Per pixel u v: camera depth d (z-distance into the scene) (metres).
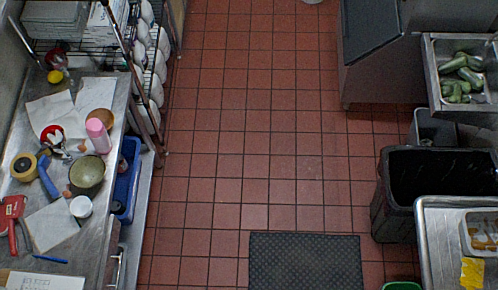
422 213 1.891
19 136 2.103
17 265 1.850
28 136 2.102
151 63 2.902
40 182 2.003
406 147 2.347
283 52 3.399
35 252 1.872
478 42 2.359
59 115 2.140
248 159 3.033
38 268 1.844
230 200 2.914
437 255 1.849
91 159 1.991
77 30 2.181
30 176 1.976
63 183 1.999
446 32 2.489
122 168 2.635
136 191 2.632
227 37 3.469
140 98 2.732
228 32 3.489
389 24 2.548
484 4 2.276
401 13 2.542
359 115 3.159
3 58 2.040
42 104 2.168
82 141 2.061
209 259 2.757
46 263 1.852
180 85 3.293
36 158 2.009
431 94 2.304
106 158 2.046
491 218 1.873
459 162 2.420
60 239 1.889
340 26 3.076
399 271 2.705
